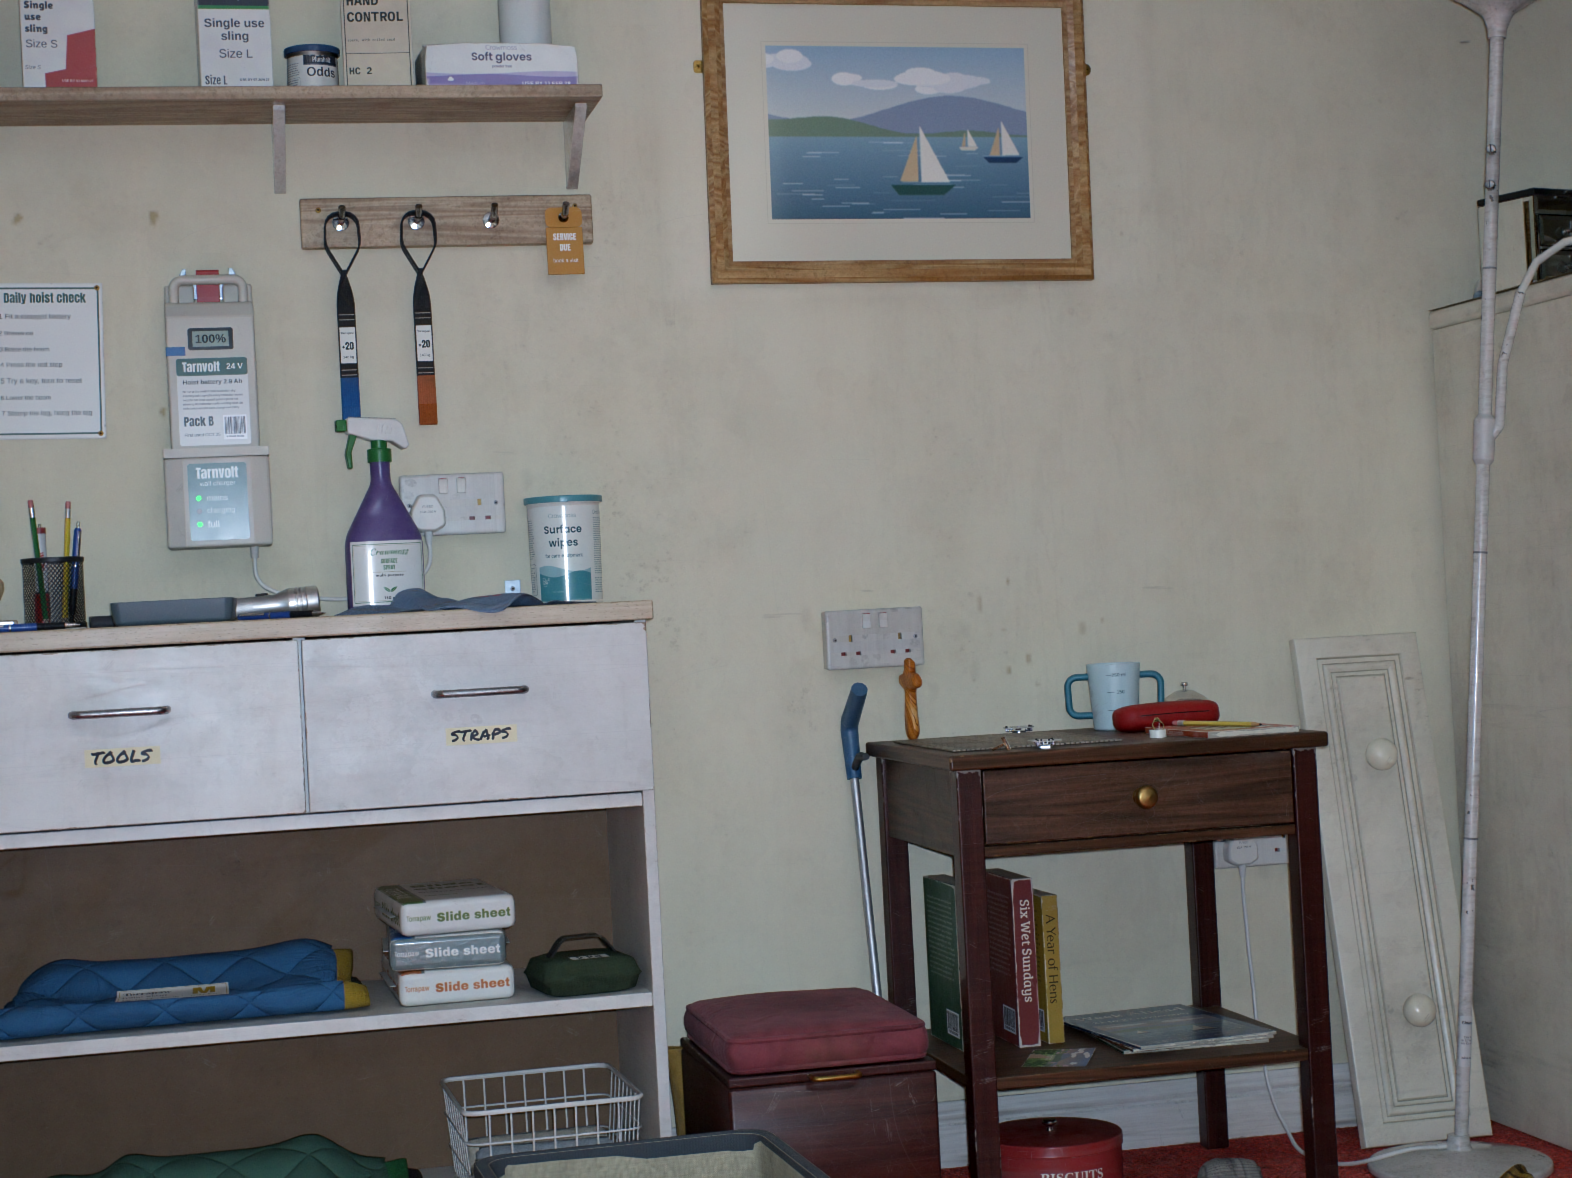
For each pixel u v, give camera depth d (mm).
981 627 3728
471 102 3441
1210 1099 3719
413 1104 3505
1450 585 3853
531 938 3544
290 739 3136
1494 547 3714
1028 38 3753
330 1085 3481
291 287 3521
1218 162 3822
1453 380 3812
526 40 3487
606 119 3621
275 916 3469
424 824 3515
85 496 3456
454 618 3181
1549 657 3575
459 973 3237
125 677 3095
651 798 3247
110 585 3461
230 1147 3450
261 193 3514
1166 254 3801
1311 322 3850
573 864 3559
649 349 3628
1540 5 3943
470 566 3567
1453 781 3887
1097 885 3759
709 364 3647
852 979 3676
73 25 3330
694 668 3634
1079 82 3755
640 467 3622
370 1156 3418
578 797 3231
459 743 3181
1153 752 3291
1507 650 3691
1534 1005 3665
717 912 3635
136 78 3480
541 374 3594
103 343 3463
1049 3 3755
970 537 3727
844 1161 3166
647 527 3623
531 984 3312
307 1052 3475
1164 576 3791
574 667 3214
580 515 3449
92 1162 3411
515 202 3572
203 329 3412
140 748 3097
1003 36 3744
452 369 3567
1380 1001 3715
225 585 3494
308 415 3522
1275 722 3825
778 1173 2478
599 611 3221
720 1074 3184
